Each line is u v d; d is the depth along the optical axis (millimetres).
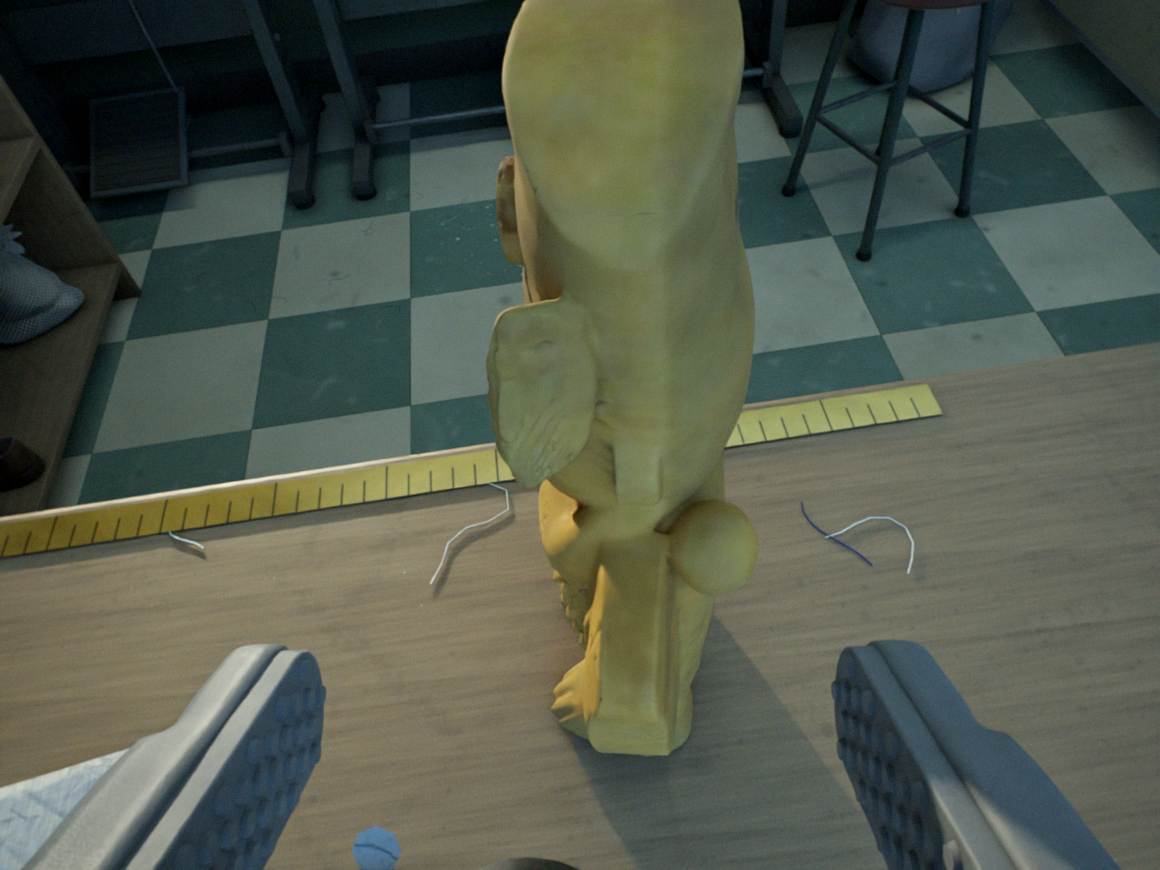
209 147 2041
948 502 350
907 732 92
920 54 2027
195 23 1925
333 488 378
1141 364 387
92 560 366
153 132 2024
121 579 359
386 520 367
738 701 306
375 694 318
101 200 2122
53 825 297
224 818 88
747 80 2227
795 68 2244
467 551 354
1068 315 1624
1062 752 286
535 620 332
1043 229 1780
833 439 374
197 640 338
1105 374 385
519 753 301
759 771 290
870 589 329
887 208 1861
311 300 1824
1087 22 1967
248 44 2225
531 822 286
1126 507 342
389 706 315
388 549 358
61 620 349
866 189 1908
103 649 339
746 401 1556
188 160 2203
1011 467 358
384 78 2341
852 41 2178
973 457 363
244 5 1838
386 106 2289
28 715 324
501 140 2145
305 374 1688
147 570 361
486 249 1883
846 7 1568
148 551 367
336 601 344
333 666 327
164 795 83
